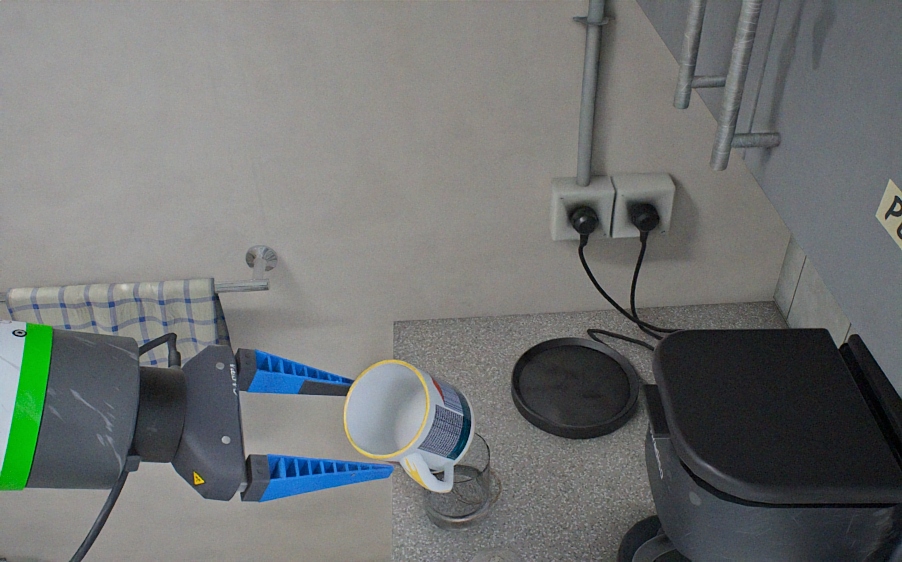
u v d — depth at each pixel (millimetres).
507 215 1186
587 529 979
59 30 977
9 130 1053
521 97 1071
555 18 1007
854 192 453
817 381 711
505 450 1077
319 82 1039
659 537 782
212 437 531
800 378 714
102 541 1608
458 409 633
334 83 1042
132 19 974
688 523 683
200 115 1057
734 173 1167
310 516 1602
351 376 1370
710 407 689
